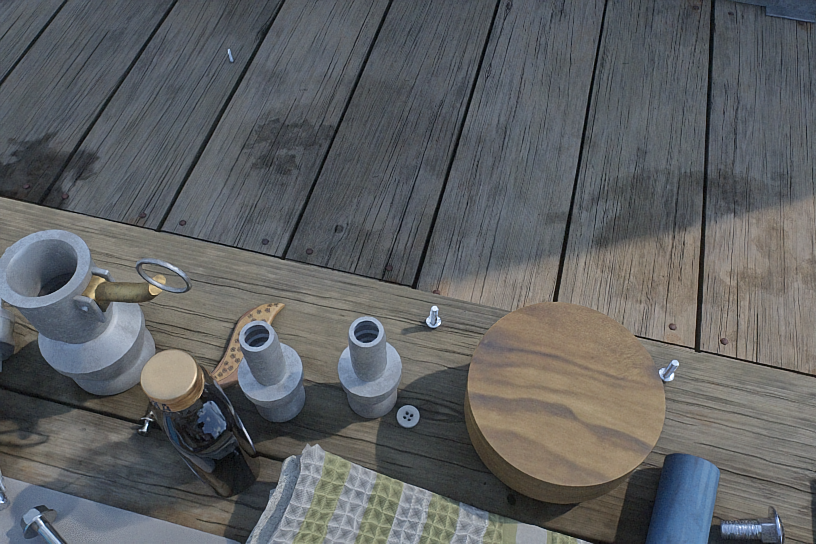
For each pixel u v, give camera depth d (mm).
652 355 548
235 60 2002
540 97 1931
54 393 529
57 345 481
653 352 549
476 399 456
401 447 508
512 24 2091
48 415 519
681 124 1879
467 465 501
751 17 2111
